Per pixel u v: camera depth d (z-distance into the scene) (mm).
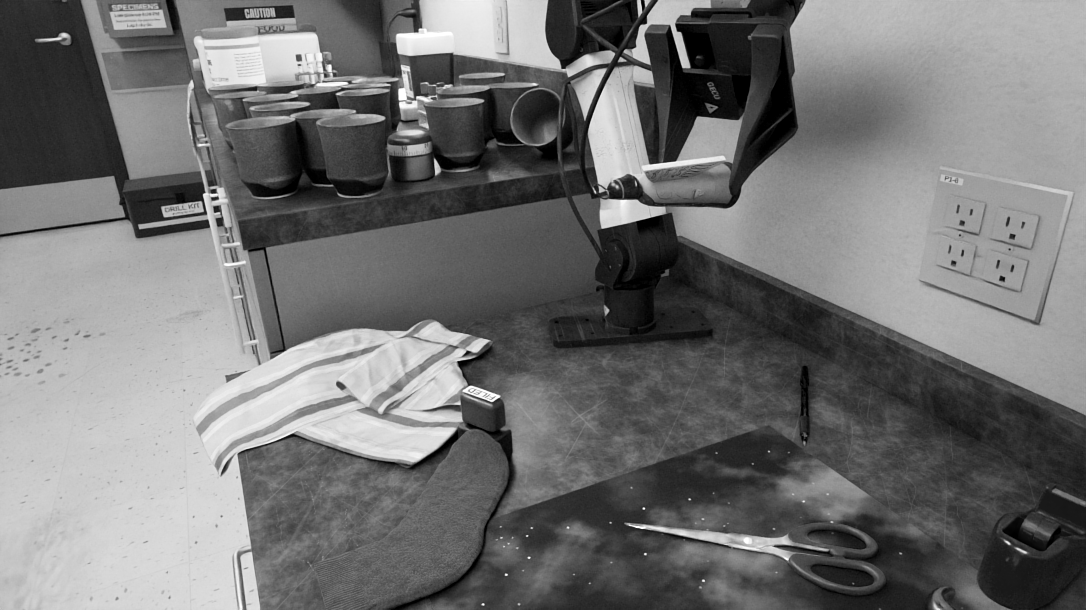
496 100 1150
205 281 3249
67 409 2259
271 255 879
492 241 999
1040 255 604
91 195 4131
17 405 2296
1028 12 580
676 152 616
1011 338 646
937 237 686
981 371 672
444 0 1786
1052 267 599
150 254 3635
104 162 4103
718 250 999
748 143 563
